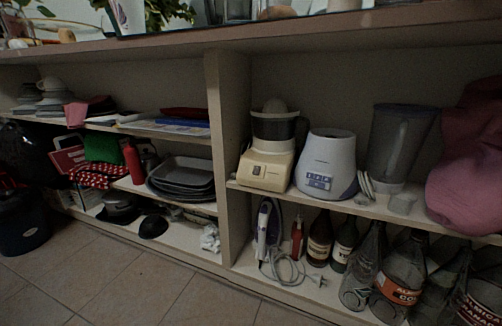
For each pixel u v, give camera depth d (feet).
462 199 1.268
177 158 2.964
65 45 1.834
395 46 1.559
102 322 2.295
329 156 1.625
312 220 2.682
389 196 1.786
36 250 3.254
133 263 3.016
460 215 1.246
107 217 3.502
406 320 2.020
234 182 2.038
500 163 1.279
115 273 2.865
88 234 3.577
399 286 1.762
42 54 2.015
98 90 3.294
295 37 1.157
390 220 1.550
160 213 3.387
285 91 2.173
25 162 2.996
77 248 3.287
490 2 0.789
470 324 1.680
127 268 2.938
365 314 2.073
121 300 2.519
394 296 1.822
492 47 1.488
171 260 3.062
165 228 3.214
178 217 3.424
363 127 2.020
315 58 1.947
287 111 1.950
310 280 2.420
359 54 1.805
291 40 1.256
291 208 2.736
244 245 2.926
